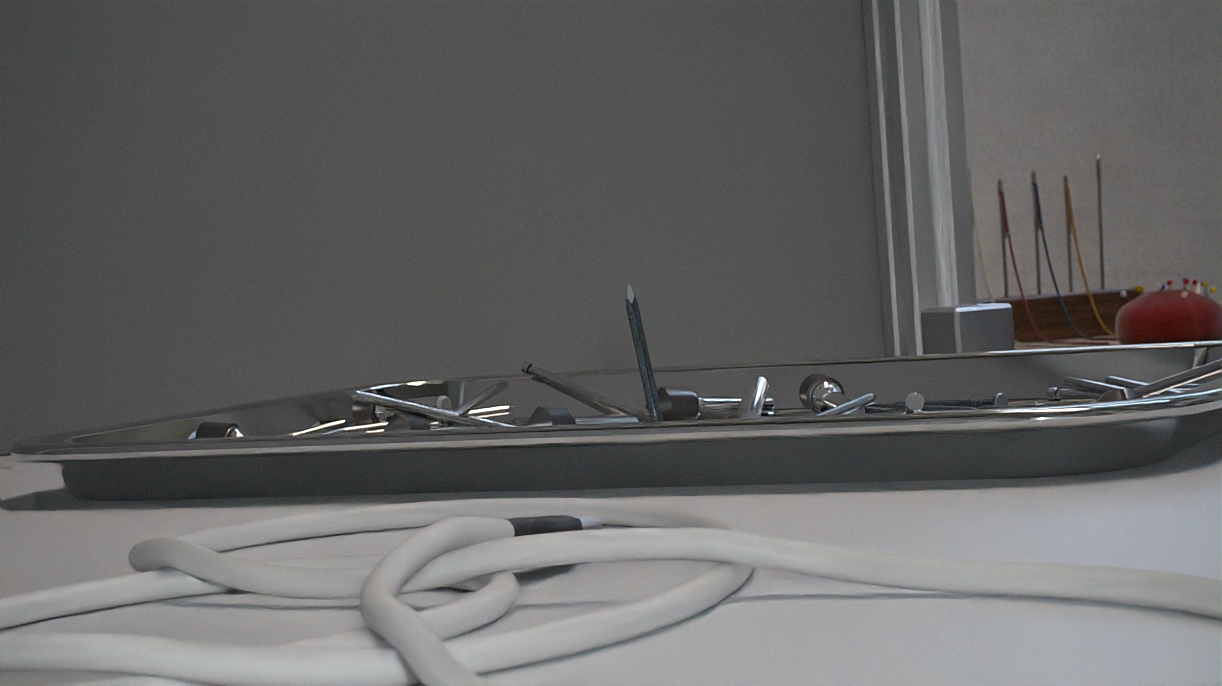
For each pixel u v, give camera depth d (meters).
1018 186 2.260
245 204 0.938
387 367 0.959
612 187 0.994
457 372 0.970
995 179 2.251
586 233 0.990
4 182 0.904
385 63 0.958
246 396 0.939
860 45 1.036
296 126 0.945
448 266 0.968
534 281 0.982
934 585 0.406
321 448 0.639
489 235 0.975
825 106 1.030
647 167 1.000
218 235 0.934
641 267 0.999
